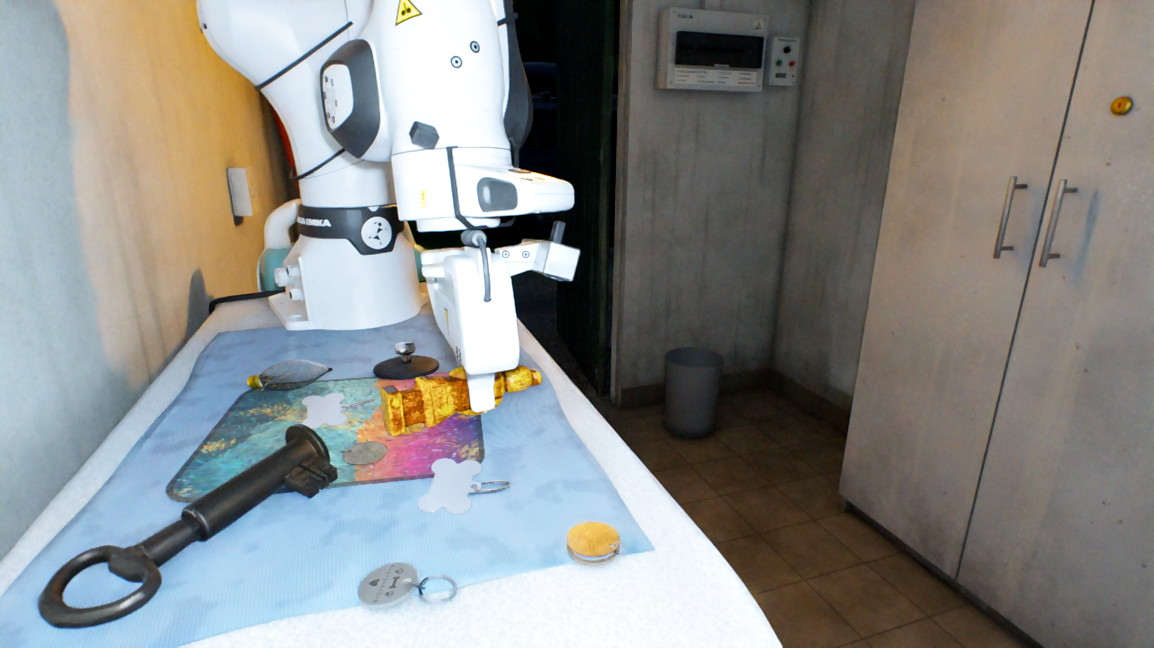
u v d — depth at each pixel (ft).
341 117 1.482
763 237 8.239
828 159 7.437
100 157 1.825
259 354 2.016
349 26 2.033
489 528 1.125
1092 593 3.826
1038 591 4.151
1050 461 3.995
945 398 4.703
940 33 4.458
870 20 6.642
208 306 2.830
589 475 1.304
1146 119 3.338
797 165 7.979
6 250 1.311
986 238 4.270
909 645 4.407
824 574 5.122
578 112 8.649
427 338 2.192
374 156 1.584
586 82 8.106
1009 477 4.272
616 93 23.597
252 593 0.961
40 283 1.431
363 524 1.135
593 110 7.847
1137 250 3.433
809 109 7.670
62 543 1.075
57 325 1.489
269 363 1.939
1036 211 3.933
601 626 0.906
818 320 7.873
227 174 3.483
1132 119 3.399
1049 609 4.092
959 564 4.737
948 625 4.591
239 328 2.301
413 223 25.441
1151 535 3.496
